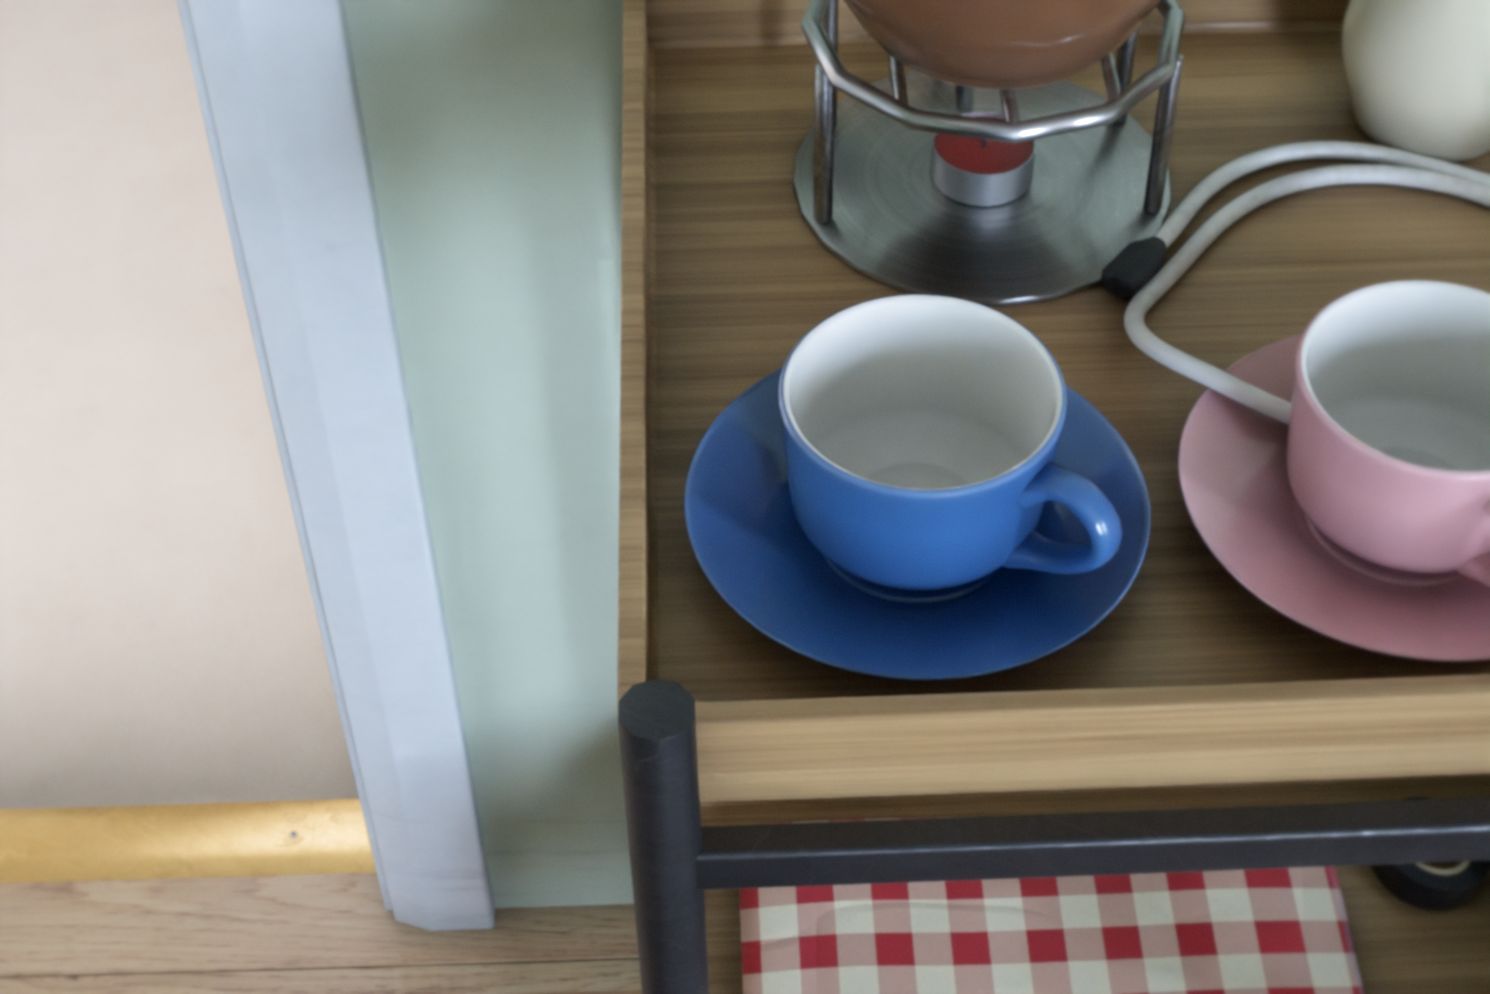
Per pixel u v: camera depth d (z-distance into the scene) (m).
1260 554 0.700
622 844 1.426
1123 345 0.788
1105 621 0.703
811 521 0.686
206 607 1.653
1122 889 1.220
